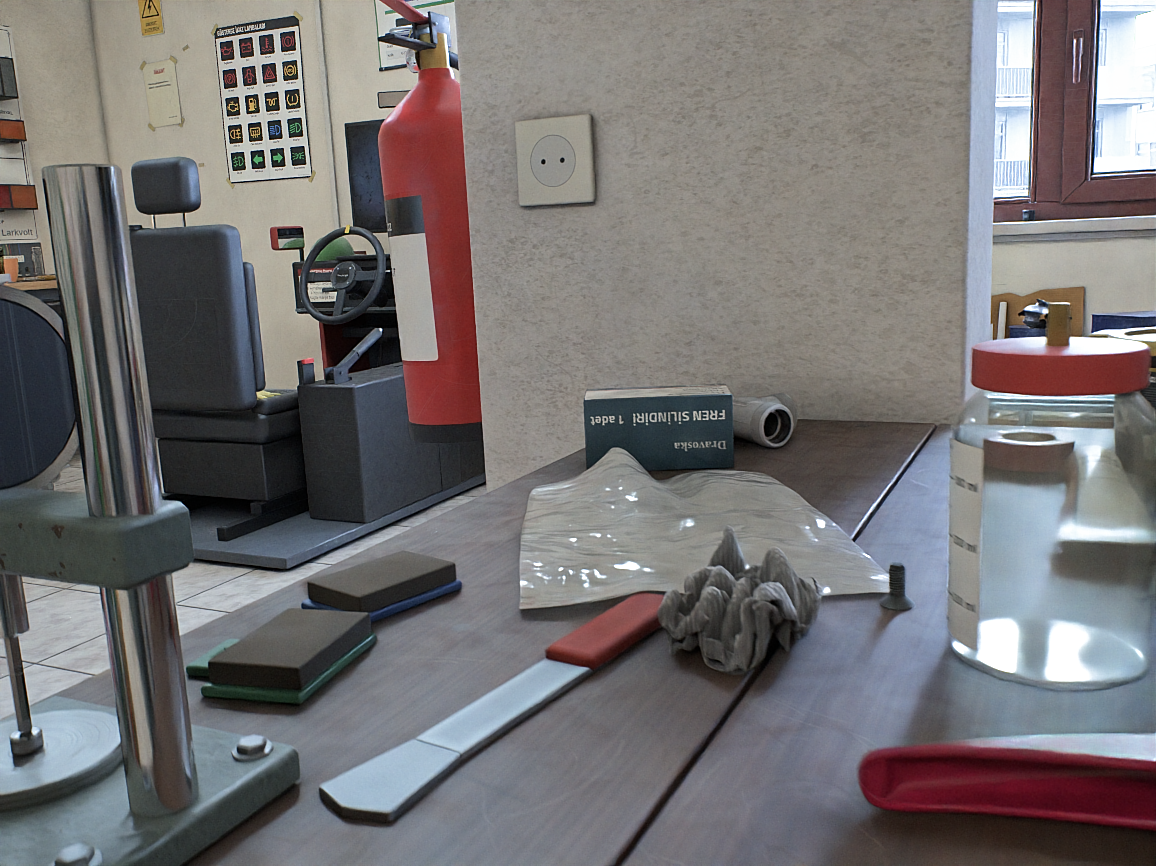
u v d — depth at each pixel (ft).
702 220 3.277
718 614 1.409
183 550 0.997
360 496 10.493
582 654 1.402
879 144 3.010
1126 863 0.941
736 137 3.183
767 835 1.011
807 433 2.955
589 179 3.383
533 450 3.697
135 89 16.883
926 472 2.431
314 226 15.861
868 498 2.227
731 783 1.109
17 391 1.055
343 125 15.297
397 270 4.055
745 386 3.318
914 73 2.935
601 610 1.640
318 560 9.883
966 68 2.877
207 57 16.136
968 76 2.881
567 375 3.583
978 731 1.195
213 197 16.604
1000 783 1.049
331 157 15.430
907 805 1.035
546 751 1.198
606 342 3.497
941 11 2.876
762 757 1.161
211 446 10.796
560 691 1.339
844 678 1.352
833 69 3.026
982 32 3.092
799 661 1.411
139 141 17.053
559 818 1.059
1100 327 10.697
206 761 1.117
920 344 3.064
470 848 1.014
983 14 3.099
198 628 1.648
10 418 1.049
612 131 3.350
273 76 15.633
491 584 1.790
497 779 1.141
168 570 0.985
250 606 1.739
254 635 1.468
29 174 15.850
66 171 0.896
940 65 2.903
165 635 0.990
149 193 10.125
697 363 3.373
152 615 0.979
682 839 1.012
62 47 16.553
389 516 10.887
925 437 2.835
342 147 15.376
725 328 3.310
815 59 3.042
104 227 0.915
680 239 3.319
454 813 1.077
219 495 10.877
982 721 1.218
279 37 15.471
